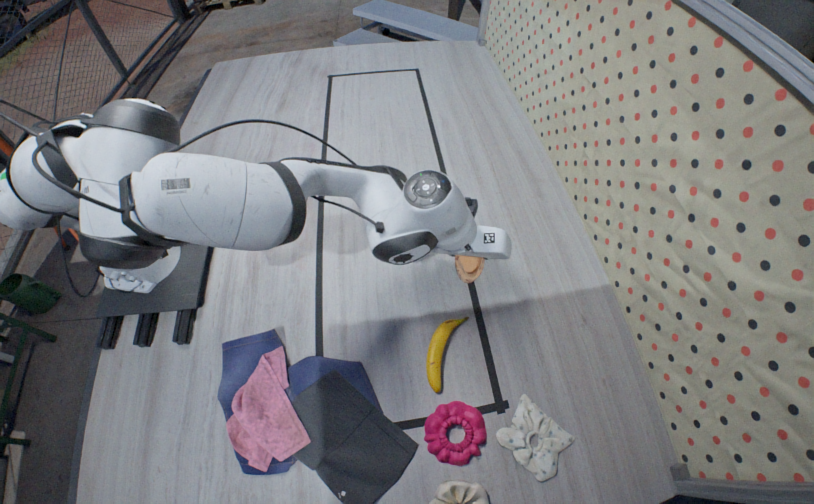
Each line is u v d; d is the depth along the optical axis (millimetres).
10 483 844
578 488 536
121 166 292
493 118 1118
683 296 554
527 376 656
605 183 762
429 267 784
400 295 741
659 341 623
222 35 3051
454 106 1143
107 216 289
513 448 570
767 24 614
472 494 507
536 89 1034
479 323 715
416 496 523
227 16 3365
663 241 596
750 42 333
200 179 298
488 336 700
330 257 782
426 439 570
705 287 501
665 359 606
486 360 671
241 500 489
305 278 748
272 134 1018
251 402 550
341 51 1345
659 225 602
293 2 3579
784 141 337
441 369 656
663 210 587
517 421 596
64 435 1025
